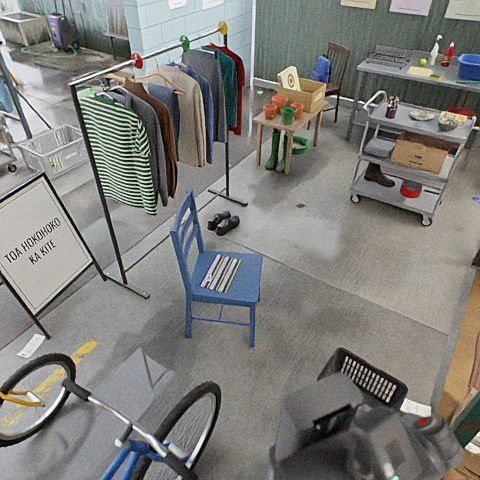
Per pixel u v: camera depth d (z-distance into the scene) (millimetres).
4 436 2034
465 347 2669
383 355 2617
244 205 3842
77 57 7116
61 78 6341
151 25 4149
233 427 2263
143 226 3602
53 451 2169
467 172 4311
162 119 2397
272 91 6029
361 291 3029
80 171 4292
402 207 3606
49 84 6145
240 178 4219
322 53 5388
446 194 4001
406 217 3719
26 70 6591
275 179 4207
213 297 2389
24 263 2514
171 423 1620
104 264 3233
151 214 2653
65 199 3905
